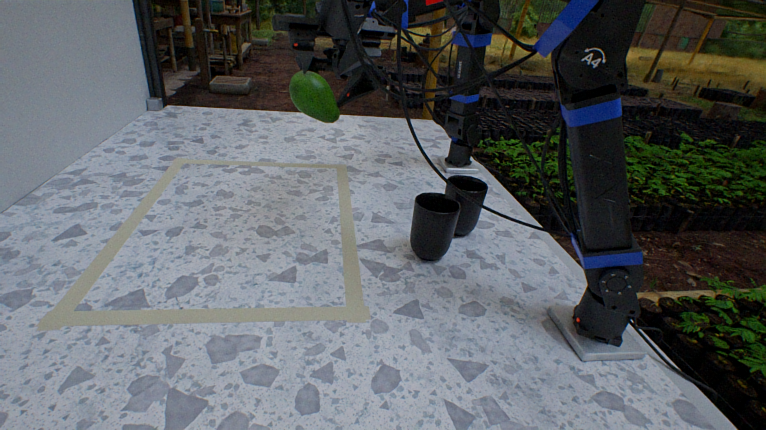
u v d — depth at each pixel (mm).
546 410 439
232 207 777
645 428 430
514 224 817
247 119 1297
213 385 430
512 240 759
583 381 478
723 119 5199
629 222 444
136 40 1197
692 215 2460
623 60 364
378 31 540
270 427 394
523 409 437
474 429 411
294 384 440
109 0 1036
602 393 465
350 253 673
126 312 511
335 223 757
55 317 494
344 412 416
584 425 426
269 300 555
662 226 2474
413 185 946
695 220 2511
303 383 442
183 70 5629
